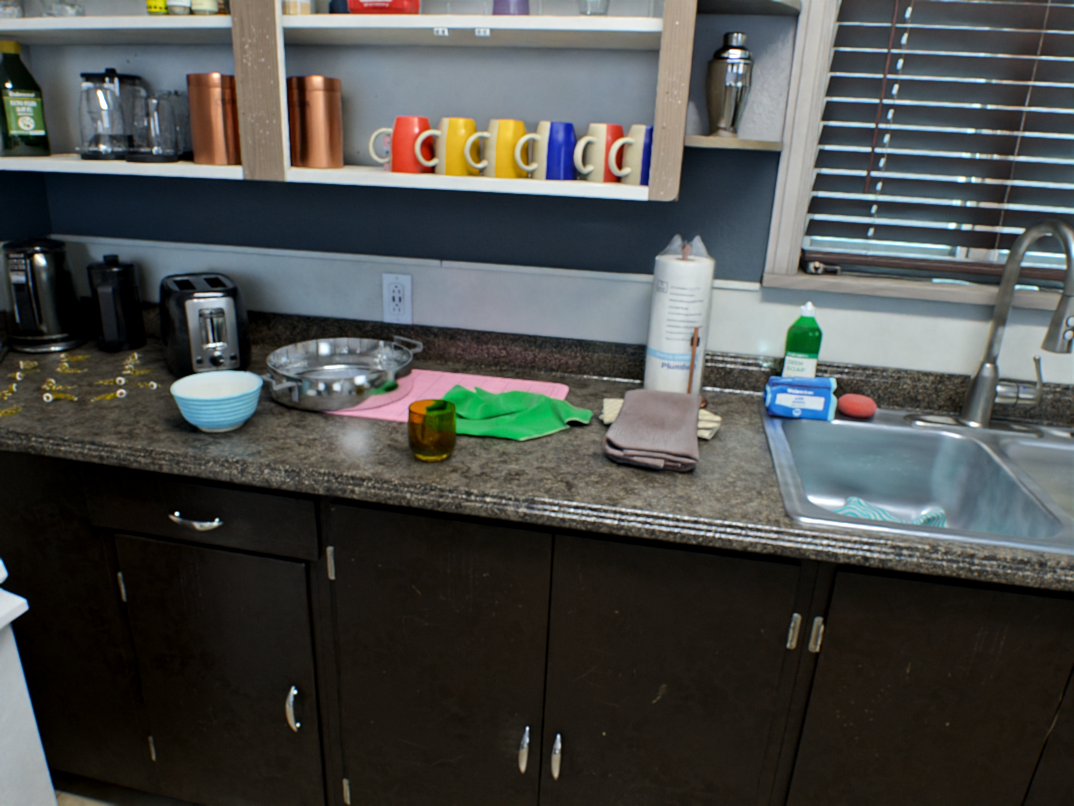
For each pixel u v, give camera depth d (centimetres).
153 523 126.1
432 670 124.3
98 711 146.3
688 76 116.9
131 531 129.1
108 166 141.7
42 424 126.6
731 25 138.6
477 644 120.7
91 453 120.8
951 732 109.0
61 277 164.8
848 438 144.3
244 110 132.8
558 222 156.9
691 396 133.1
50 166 144.2
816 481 147.9
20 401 136.6
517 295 163.2
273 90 130.6
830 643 108.2
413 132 133.8
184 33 140.6
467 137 132.6
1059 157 139.9
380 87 154.4
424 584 118.9
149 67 162.7
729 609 109.6
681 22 114.6
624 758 122.4
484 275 163.2
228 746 140.4
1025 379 147.9
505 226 159.4
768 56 139.1
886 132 142.8
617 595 112.6
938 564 98.5
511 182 127.8
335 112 140.6
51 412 132.0
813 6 133.5
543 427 134.0
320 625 127.3
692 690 115.5
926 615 103.8
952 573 98.5
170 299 147.3
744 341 156.7
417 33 131.5
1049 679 103.3
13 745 108.0
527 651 119.2
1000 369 148.2
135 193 174.0
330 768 138.2
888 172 147.0
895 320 149.3
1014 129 139.9
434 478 113.2
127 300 167.4
